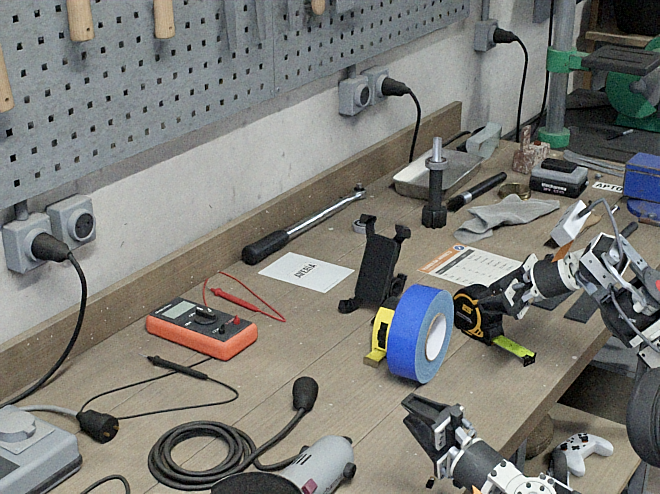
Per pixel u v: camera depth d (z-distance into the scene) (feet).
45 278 5.226
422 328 4.886
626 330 4.584
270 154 6.623
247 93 6.262
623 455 8.287
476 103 9.078
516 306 4.654
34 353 5.110
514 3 9.237
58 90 4.794
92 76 4.952
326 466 4.238
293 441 4.692
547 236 6.708
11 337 5.130
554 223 6.897
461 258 6.410
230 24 5.453
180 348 5.444
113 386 5.114
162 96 5.403
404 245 6.594
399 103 7.899
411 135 7.914
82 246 5.393
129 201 5.612
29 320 5.204
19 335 5.062
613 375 10.564
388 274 5.631
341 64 6.788
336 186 7.160
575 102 10.426
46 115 4.770
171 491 4.373
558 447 8.201
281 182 6.807
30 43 4.589
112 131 5.156
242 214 6.526
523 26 9.532
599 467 8.147
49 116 4.986
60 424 4.822
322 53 6.568
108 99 5.291
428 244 6.605
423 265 6.330
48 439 4.378
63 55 4.767
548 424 8.368
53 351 5.219
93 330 5.431
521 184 7.404
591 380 10.481
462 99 8.819
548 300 5.876
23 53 4.570
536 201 6.993
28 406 4.903
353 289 6.045
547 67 8.652
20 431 4.330
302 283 6.110
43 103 4.737
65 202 5.132
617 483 7.966
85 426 4.688
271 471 4.494
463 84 8.763
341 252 6.504
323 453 4.286
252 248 6.275
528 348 5.427
